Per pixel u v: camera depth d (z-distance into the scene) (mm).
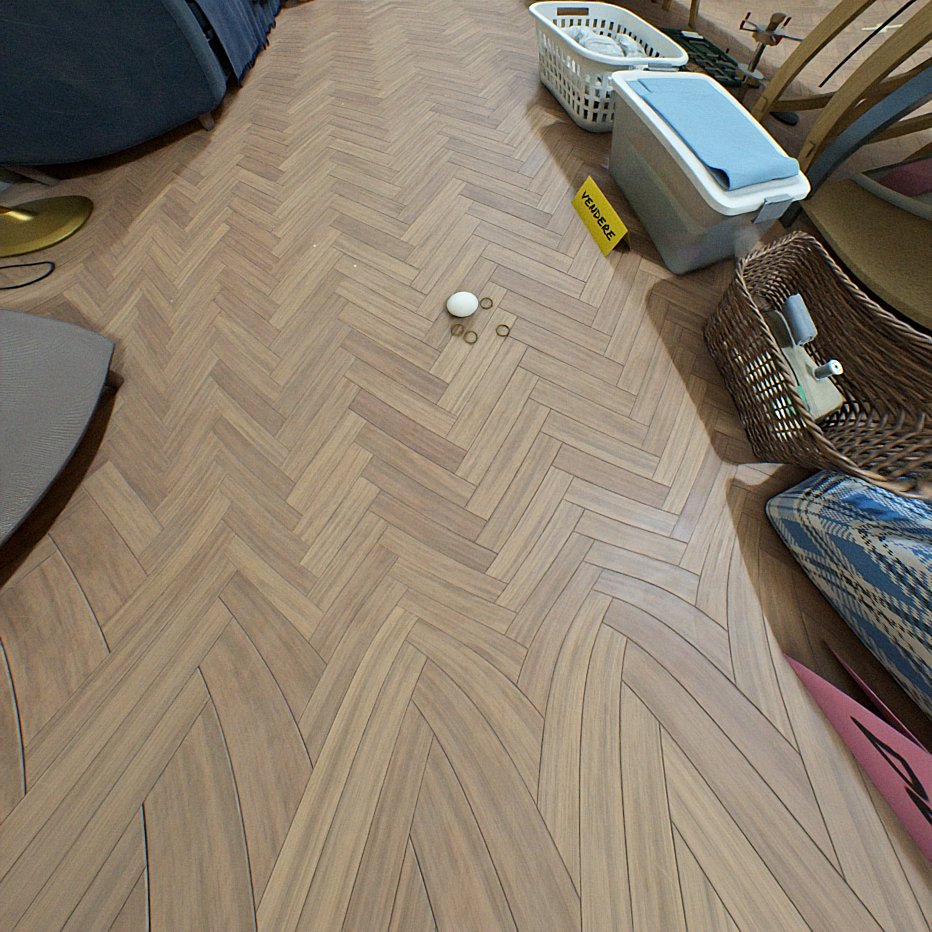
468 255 749
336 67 1209
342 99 1078
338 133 981
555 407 589
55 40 711
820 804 344
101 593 432
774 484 469
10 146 854
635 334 648
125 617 417
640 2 1632
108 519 476
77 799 367
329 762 348
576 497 510
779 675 370
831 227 629
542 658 373
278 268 750
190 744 366
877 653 373
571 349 640
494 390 608
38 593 443
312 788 344
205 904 335
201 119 1022
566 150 906
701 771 342
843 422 511
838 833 341
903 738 329
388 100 1055
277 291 721
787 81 671
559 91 980
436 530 491
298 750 353
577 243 756
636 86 660
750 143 567
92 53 732
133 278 756
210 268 759
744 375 511
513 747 343
